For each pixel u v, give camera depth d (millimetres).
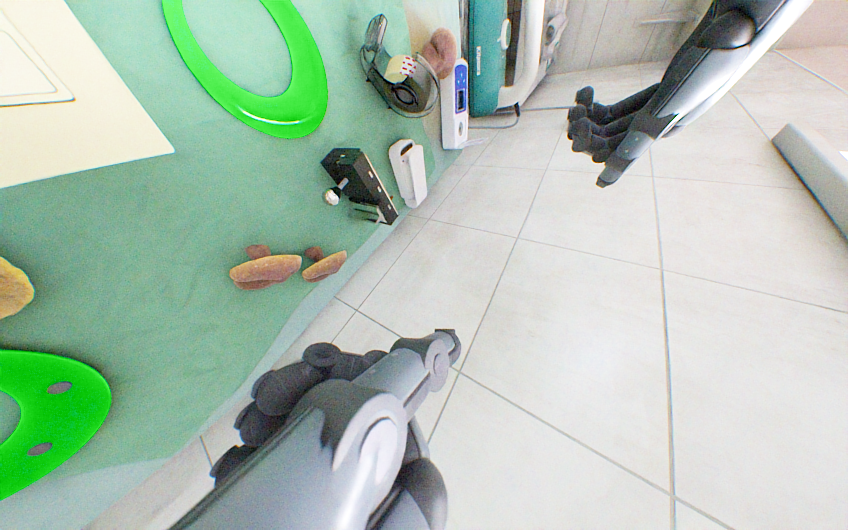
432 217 435
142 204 120
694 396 176
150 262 130
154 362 145
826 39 560
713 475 146
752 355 183
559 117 619
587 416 185
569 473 166
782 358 176
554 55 816
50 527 122
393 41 231
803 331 184
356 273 378
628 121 180
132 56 102
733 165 338
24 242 92
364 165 190
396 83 217
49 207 95
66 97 74
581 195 375
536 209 378
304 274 197
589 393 196
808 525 122
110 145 87
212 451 238
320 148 202
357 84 212
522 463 176
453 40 258
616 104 190
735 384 174
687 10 658
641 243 285
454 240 375
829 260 214
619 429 175
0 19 59
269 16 140
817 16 543
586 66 889
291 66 160
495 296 285
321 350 83
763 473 140
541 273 291
